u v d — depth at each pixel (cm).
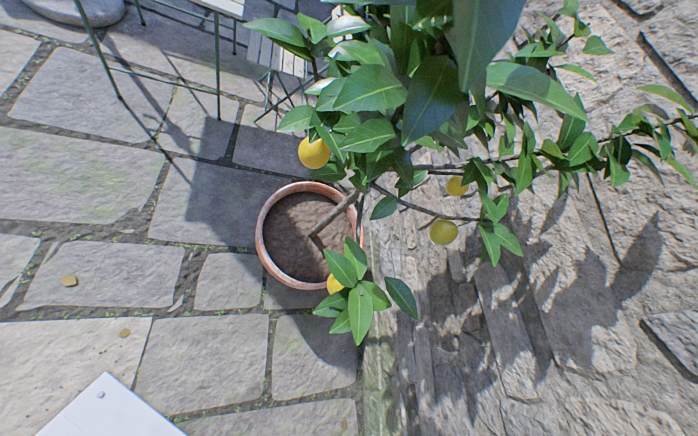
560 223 61.1
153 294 108.7
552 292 60.1
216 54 117.8
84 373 91.5
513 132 48.0
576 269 56.6
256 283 128.0
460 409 77.2
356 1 13.9
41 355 88.8
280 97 182.9
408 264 112.4
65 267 100.1
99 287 102.2
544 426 57.1
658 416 43.2
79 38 137.1
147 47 152.6
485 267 77.2
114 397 91.5
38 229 101.0
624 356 47.6
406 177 32.1
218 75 127.5
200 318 112.5
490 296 74.0
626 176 32.8
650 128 31.8
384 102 19.8
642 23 54.1
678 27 48.3
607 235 53.5
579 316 54.7
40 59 125.0
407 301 41.9
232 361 111.5
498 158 46.7
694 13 47.5
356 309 36.6
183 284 114.7
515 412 63.0
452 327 84.7
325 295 140.9
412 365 99.4
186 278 116.1
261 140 161.9
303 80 200.1
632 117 34.5
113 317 100.6
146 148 130.3
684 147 37.9
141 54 149.1
